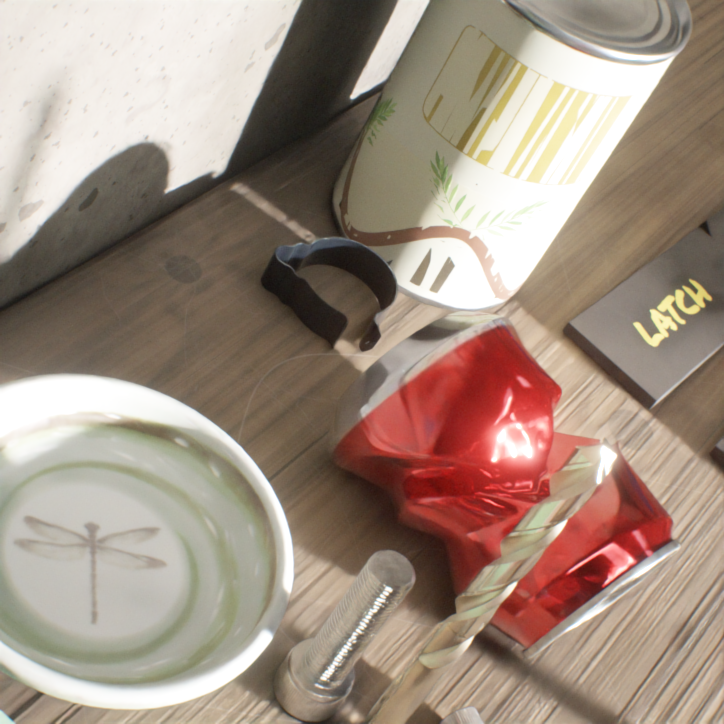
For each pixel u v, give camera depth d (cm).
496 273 52.3
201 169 51.8
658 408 54.4
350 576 44.2
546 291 56.1
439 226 50.7
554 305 55.8
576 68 46.2
